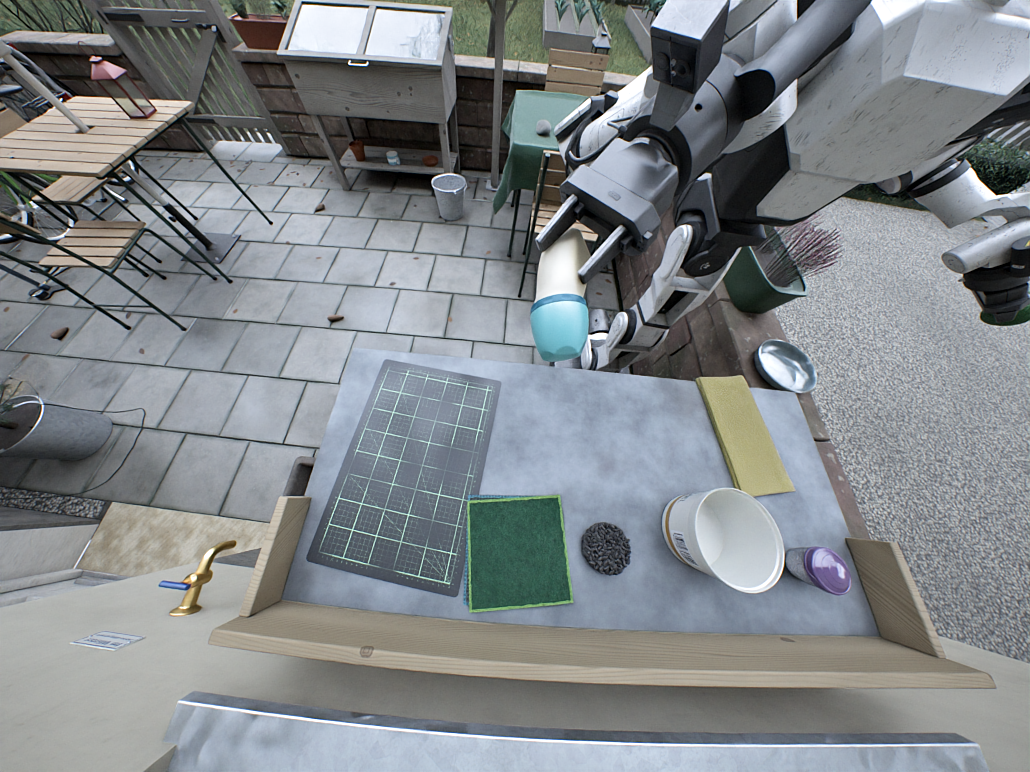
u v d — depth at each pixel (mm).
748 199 475
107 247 1279
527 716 374
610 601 449
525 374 624
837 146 354
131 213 1883
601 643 389
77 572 1043
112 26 1715
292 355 1561
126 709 305
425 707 374
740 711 402
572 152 399
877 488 1422
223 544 614
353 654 321
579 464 546
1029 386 1807
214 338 1581
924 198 531
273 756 277
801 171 394
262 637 321
